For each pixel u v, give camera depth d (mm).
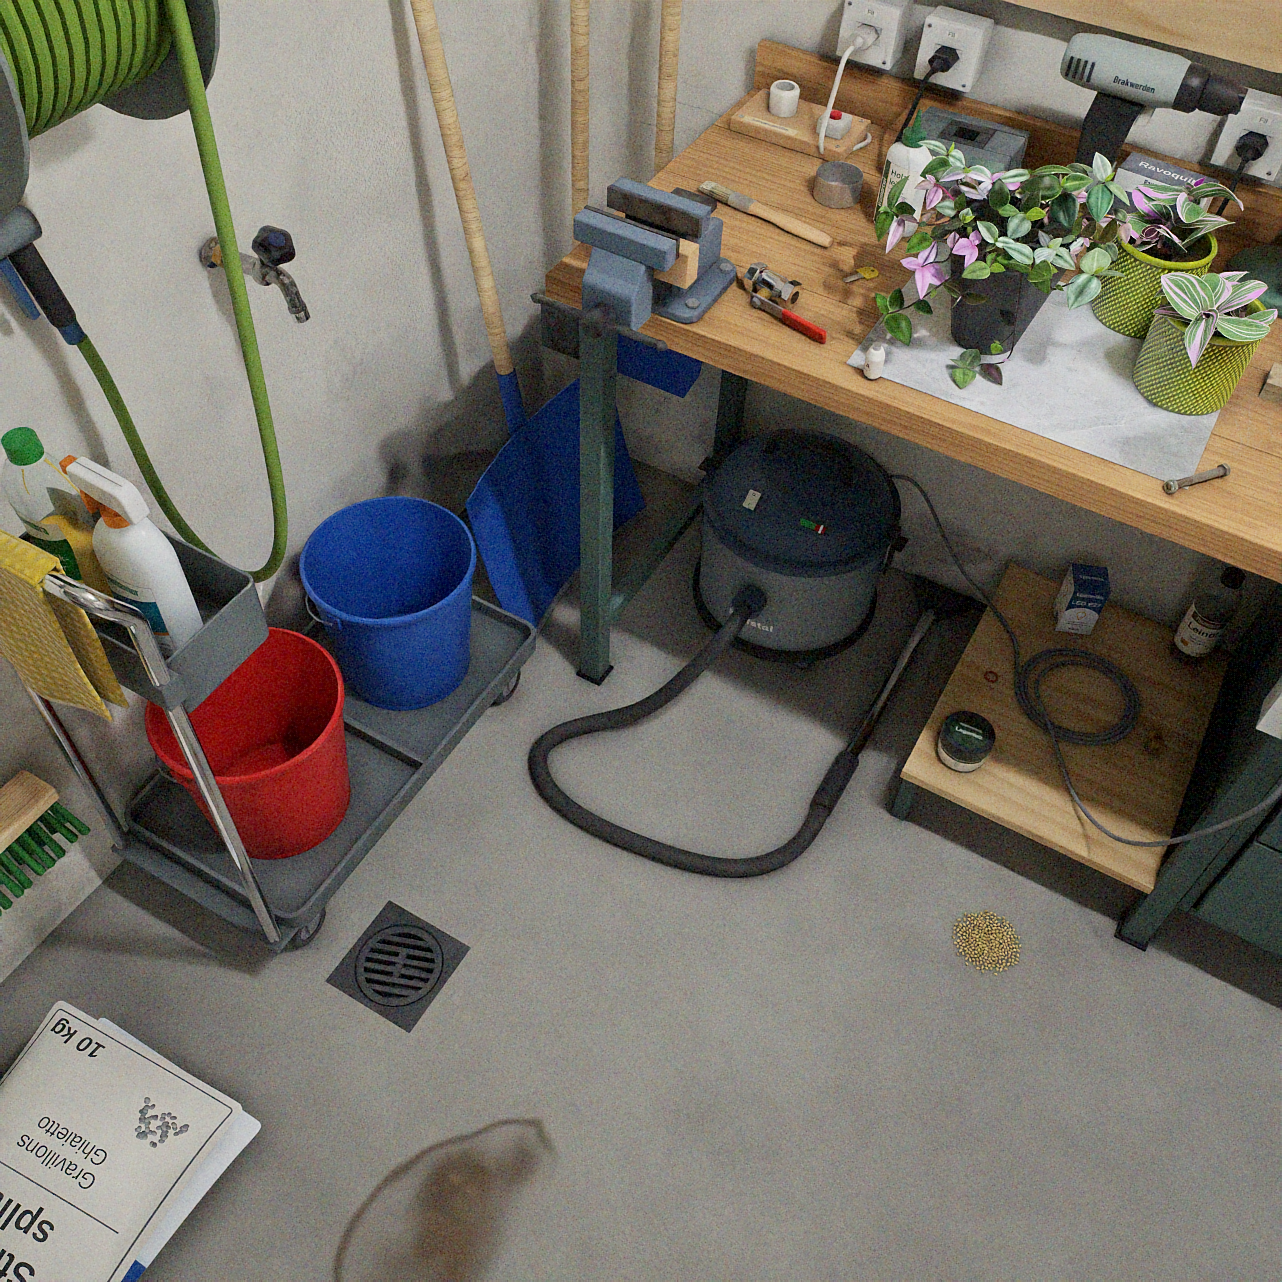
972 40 1647
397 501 1994
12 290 1306
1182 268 1422
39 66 945
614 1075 1779
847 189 1654
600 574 2013
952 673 2286
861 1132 1740
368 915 1927
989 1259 1639
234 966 1864
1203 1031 1856
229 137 1554
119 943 1881
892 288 1560
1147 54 1464
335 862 1854
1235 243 1658
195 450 1743
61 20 946
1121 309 1489
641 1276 1610
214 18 1025
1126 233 1382
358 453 2111
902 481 2310
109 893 1934
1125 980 1904
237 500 1867
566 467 2312
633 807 2072
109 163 1408
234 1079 1755
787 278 1513
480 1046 1799
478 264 1939
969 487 2230
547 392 2639
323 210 1772
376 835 1874
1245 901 1719
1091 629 2136
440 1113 1735
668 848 1991
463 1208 1655
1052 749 1988
